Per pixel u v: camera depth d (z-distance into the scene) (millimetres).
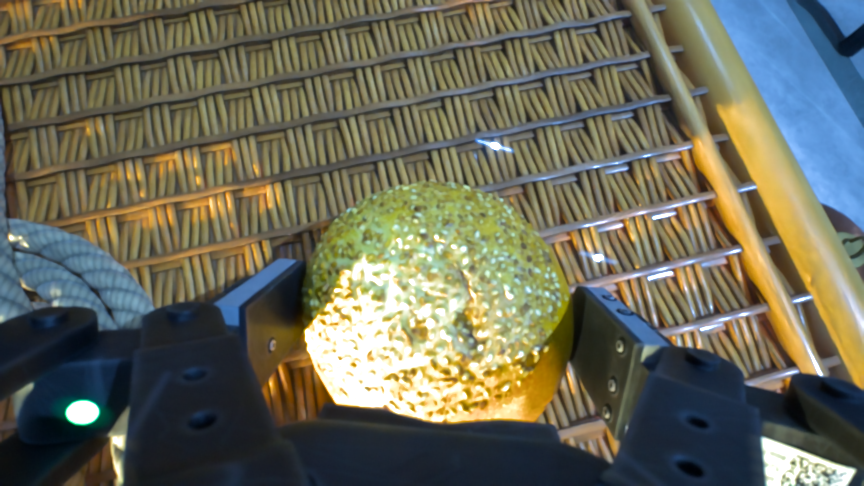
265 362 92
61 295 110
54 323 65
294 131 163
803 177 154
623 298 147
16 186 153
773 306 142
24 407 64
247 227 150
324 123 165
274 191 156
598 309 98
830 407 61
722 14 807
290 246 151
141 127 163
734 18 805
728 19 804
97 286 115
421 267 93
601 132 165
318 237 149
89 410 66
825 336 141
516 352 92
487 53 177
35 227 123
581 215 154
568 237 153
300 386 136
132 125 164
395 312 91
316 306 99
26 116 164
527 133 165
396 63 173
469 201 106
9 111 164
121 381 67
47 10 179
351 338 93
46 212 152
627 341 83
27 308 111
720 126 164
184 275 145
